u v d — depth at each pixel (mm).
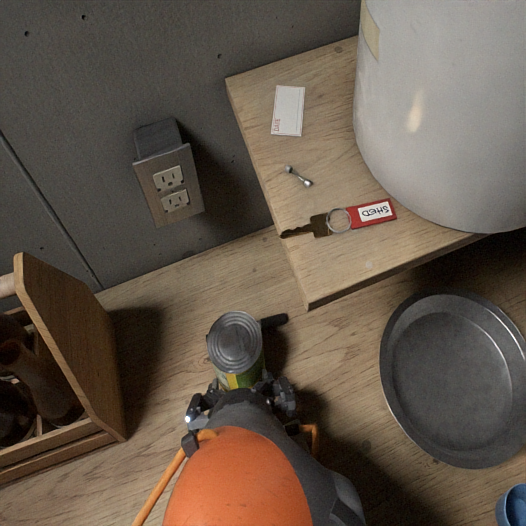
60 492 635
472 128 345
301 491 332
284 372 701
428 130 371
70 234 643
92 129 531
